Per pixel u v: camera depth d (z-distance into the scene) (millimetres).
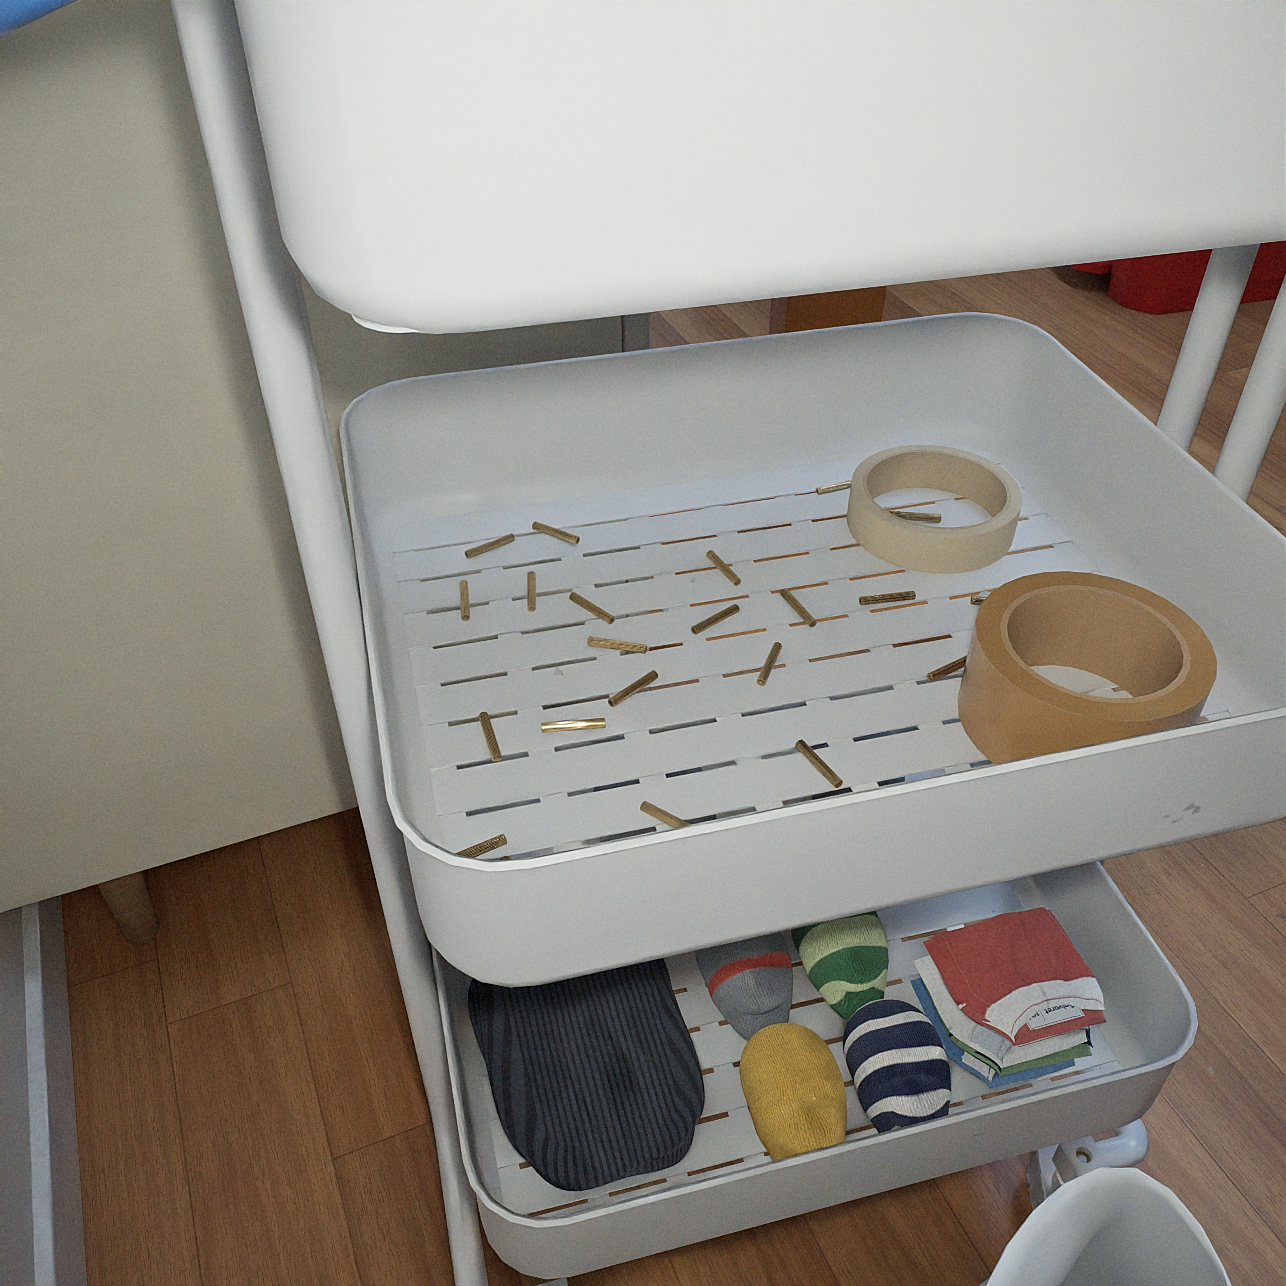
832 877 442
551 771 534
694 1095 670
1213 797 475
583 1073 679
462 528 679
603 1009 711
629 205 260
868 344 701
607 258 267
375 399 636
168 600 723
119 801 801
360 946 977
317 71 236
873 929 742
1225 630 575
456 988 749
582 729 553
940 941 706
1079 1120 649
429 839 500
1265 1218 810
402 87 235
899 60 255
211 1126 859
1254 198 300
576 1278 780
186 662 755
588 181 255
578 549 664
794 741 549
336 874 1034
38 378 615
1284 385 532
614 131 249
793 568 650
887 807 424
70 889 830
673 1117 659
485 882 398
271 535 725
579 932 424
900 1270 784
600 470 708
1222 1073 892
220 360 647
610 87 243
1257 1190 824
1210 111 282
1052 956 701
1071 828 463
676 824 505
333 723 834
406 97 236
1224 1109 870
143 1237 799
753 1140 678
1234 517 556
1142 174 288
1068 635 576
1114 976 726
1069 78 268
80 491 660
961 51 257
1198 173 292
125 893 939
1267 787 480
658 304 283
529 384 661
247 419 674
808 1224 806
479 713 563
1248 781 474
